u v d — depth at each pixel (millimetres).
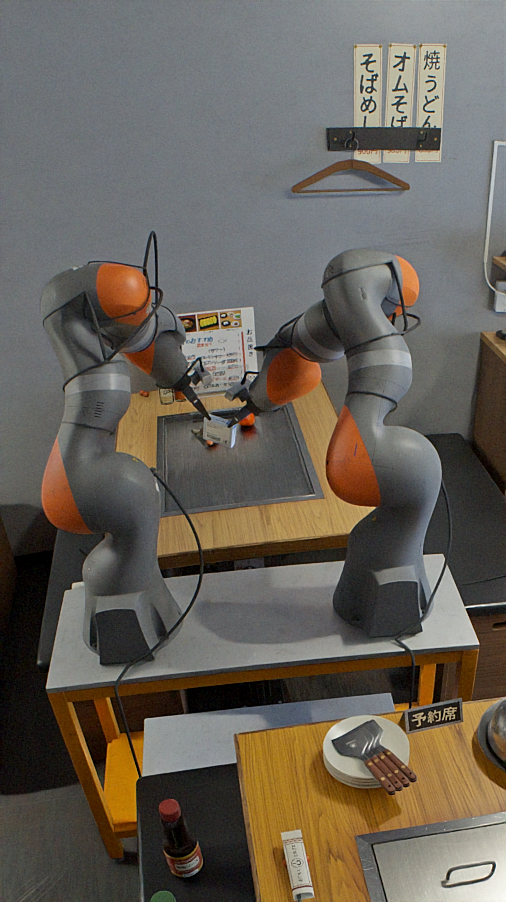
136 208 2219
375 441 1535
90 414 1442
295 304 2598
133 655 1722
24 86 1889
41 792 2350
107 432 1515
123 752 2260
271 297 2560
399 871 1342
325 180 2278
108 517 1510
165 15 1842
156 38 1875
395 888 1320
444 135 2225
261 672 1758
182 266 2405
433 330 2773
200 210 2272
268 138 2140
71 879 2146
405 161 2272
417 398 2981
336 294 1475
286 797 1449
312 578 1953
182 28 1870
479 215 2456
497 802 1450
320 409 2577
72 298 1365
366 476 1553
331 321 1623
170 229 2298
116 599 1644
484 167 2327
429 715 1556
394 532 1677
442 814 1430
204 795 1801
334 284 1467
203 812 1768
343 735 1493
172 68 1936
